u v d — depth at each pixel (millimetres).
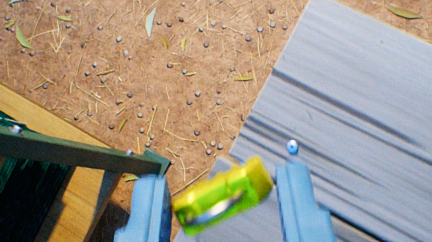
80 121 1505
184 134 1445
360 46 503
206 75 1447
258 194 264
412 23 1355
